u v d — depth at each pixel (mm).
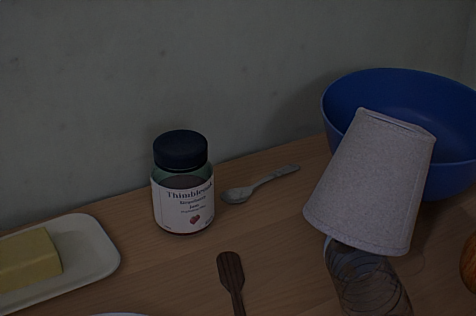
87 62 674
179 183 708
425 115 840
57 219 694
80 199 766
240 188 761
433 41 948
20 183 708
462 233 695
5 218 722
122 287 627
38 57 640
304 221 718
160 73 731
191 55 739
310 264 658
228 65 775
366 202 562
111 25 666
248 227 710
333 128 697
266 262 661
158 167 653
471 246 594
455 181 662
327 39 834
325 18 813
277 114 859
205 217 687
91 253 660
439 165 636
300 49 819
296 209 737
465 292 614
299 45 815
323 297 616
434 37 944
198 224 684
